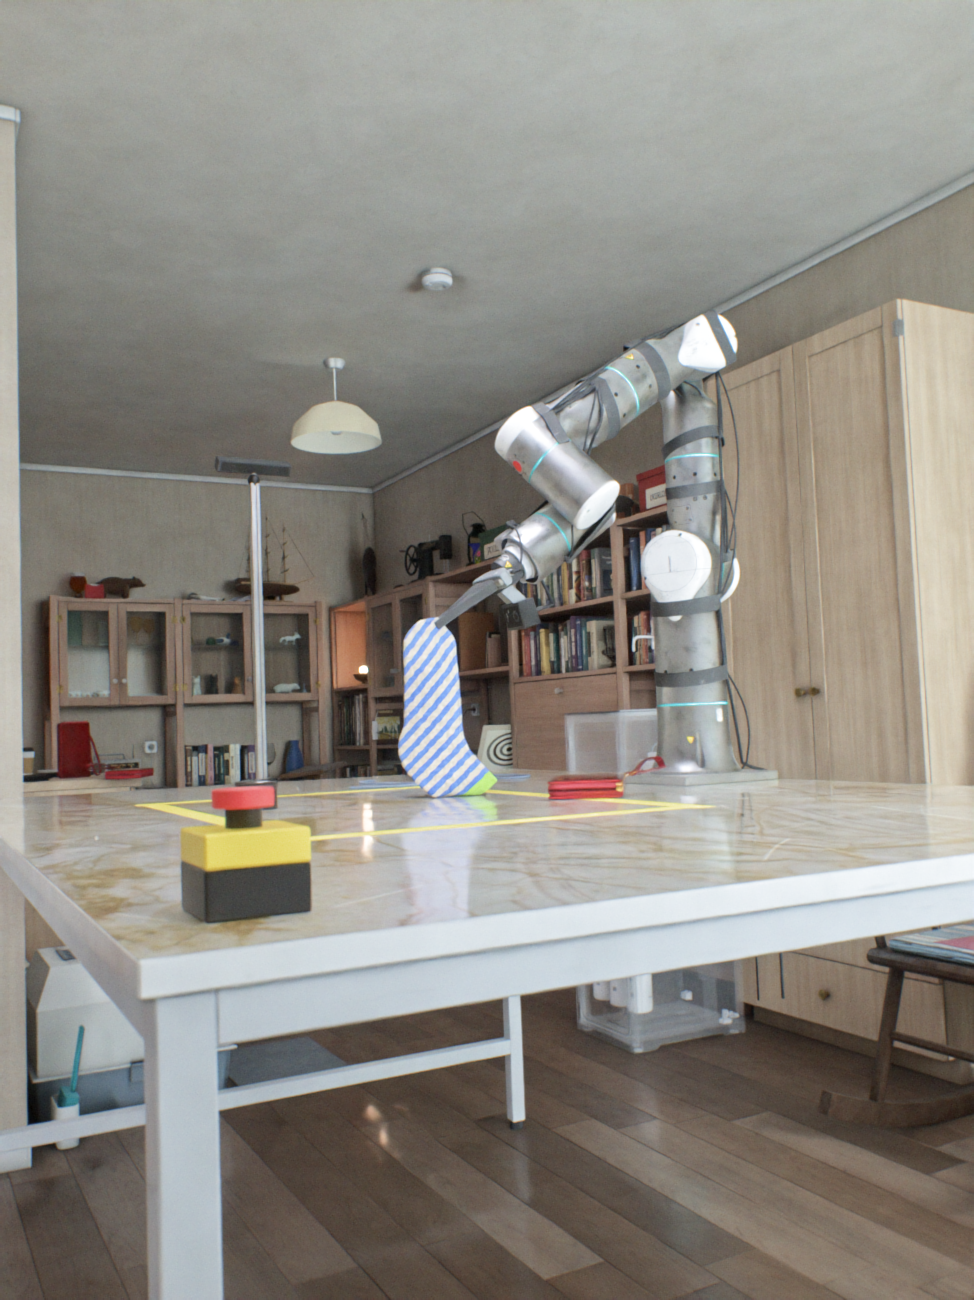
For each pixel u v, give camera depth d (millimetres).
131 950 606
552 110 2865
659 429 4614
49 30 2465
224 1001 608
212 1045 603
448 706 1811
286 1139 2728
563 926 697
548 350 4717
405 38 2542
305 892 711
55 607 6015
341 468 6710
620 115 2901
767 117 2937
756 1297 1907
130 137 2918
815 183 3315
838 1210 2228
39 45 2517
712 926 763
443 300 4118
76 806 1924
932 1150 2511
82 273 3759
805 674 3340
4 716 2660
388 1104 2953
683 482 2028
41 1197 2437
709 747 1925
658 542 1958
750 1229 2160
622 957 728
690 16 2501
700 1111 2814
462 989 674
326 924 664
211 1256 595
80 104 2757
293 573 7009
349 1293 1972
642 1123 2745
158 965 584
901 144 3104
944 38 2619
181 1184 591
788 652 3411
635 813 1357
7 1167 2588
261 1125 2832
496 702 5849
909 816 1190
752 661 3552
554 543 1874
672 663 1949
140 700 6192
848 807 1329
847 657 3203
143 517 6595
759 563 3522
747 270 3946
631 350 1949
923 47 2652
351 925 658
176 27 2471
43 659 6252
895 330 3031
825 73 2745
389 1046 3490
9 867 1383
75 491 6424
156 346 4489
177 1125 592
